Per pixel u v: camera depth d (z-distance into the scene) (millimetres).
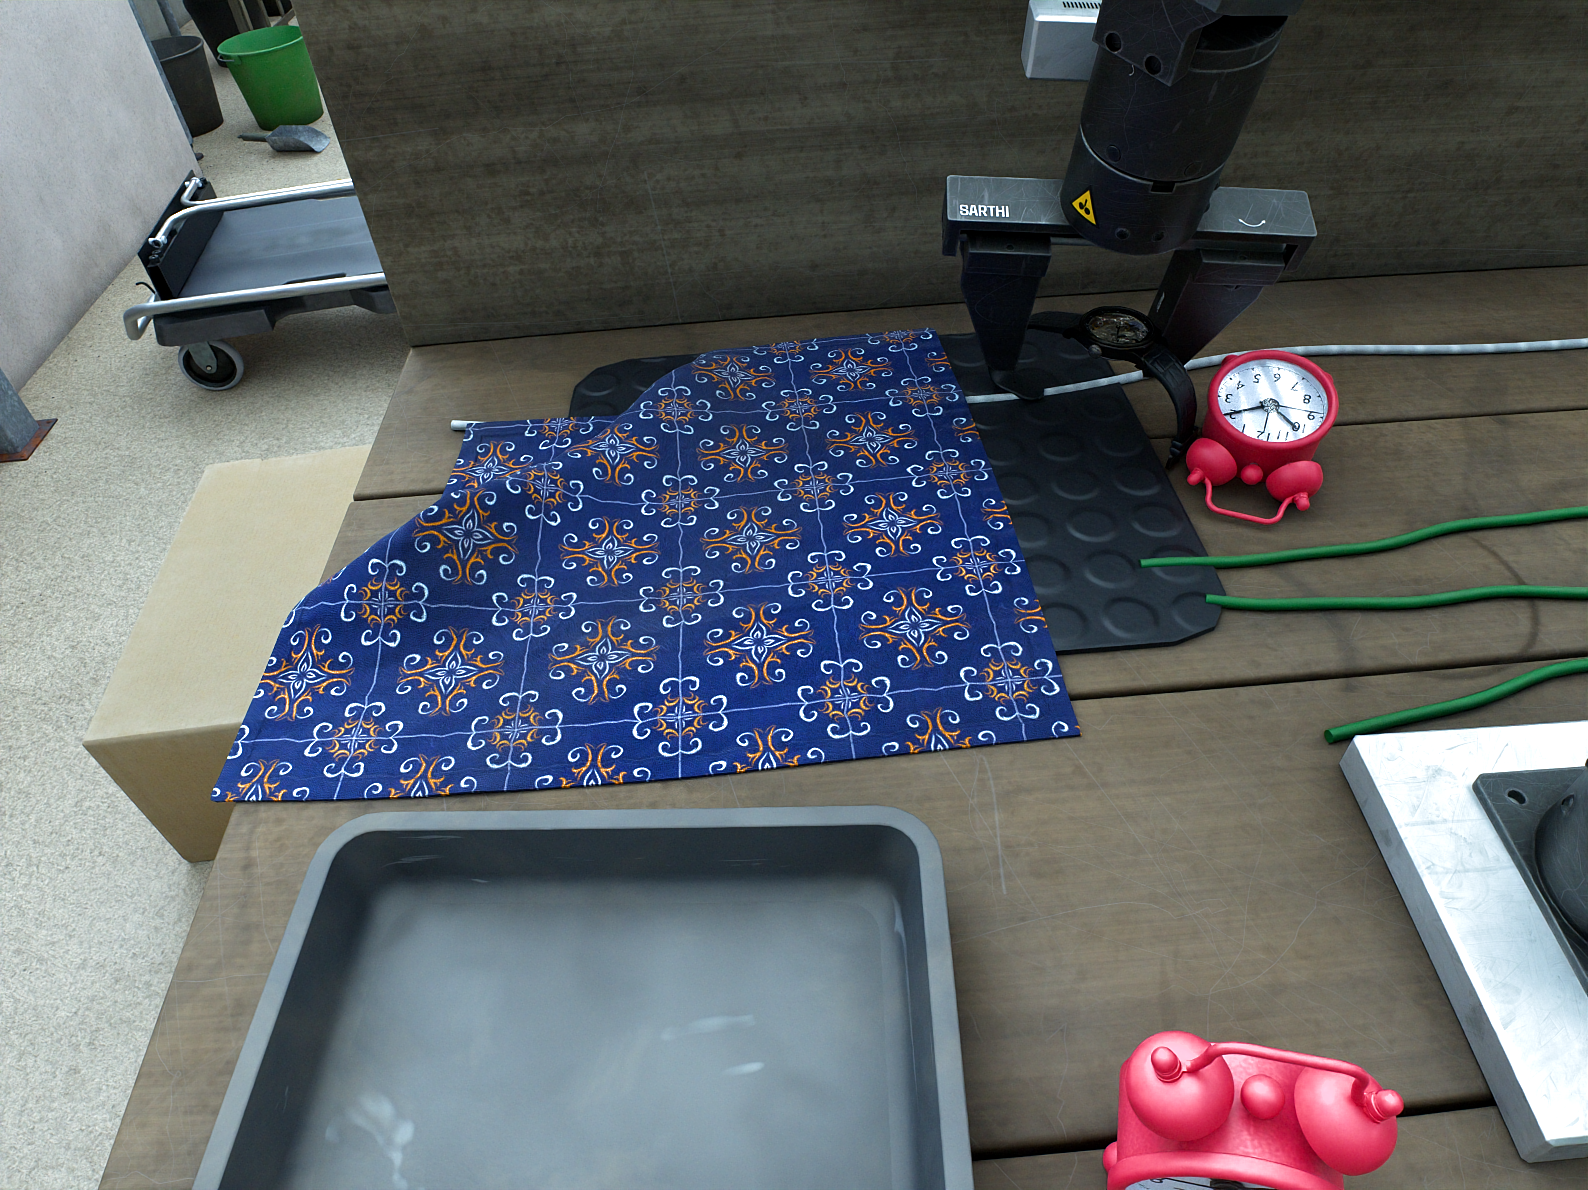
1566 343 531
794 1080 290
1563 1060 265
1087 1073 289
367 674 411
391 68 488
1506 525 437
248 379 2107
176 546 1326
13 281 2136
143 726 1108
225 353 2030
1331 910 319
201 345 1995
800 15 482
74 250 2344
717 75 499
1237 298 437
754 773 370
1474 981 283
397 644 417
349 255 2017
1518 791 321
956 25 488
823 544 449
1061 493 466
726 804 361
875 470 483
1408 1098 278
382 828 326
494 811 329
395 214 540
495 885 336
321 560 1289
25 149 2189
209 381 2066
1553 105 526
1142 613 411
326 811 368
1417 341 546
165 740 1107
